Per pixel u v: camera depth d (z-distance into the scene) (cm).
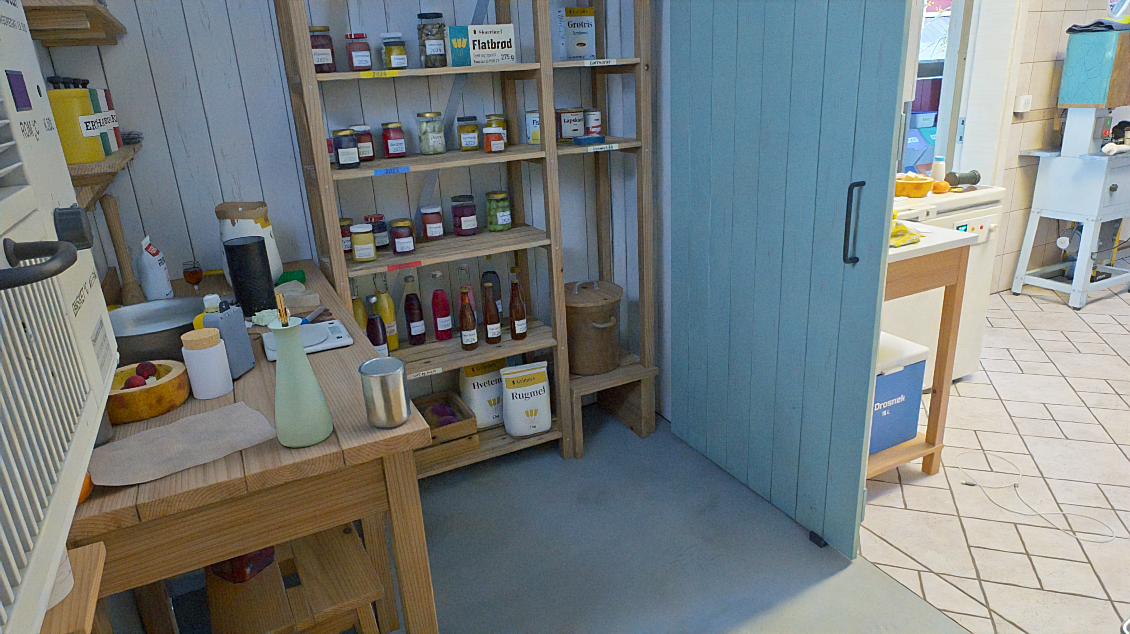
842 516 208.7
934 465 249.2
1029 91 394.4
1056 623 183.9
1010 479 245.9
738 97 214.5
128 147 188.0
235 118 224.3
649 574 209.8
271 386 142.4
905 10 159.9
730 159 223.2
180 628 199.2
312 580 147.7
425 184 256.5
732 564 212.0
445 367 240.6
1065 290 400.0
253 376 147.9
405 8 238.0
